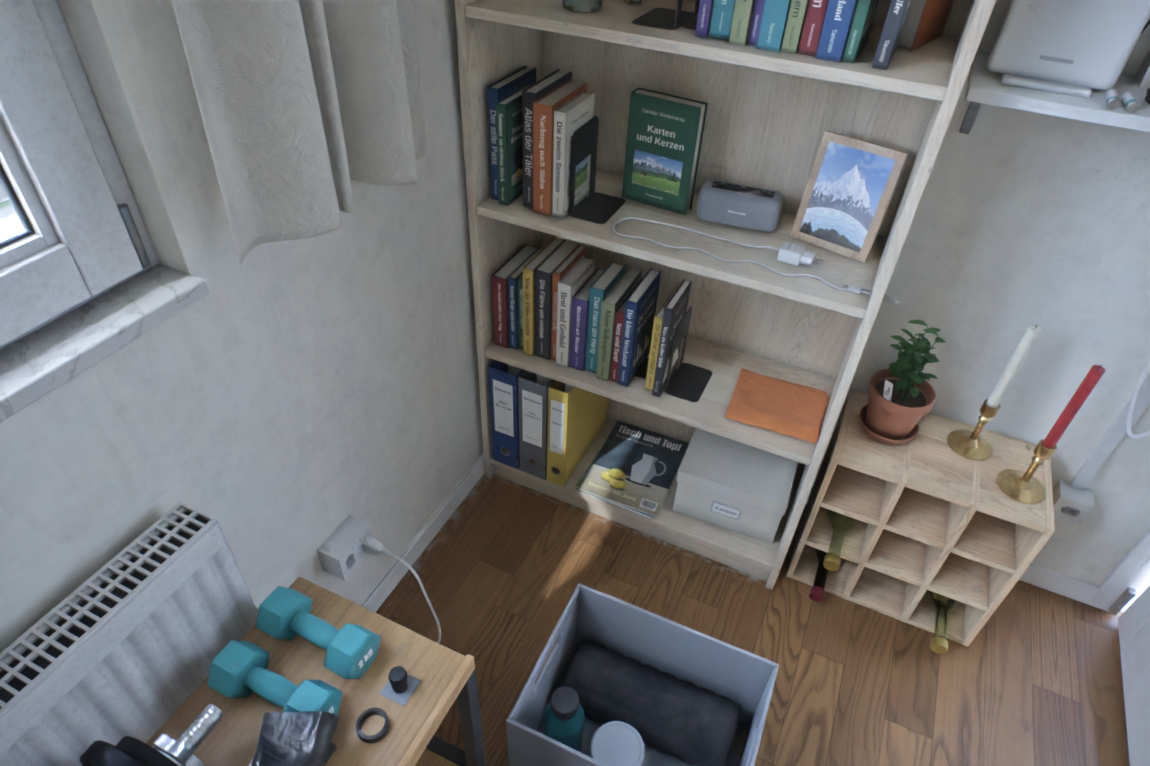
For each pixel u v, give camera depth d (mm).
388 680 997
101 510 894
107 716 880
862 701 1521
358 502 1440
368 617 1069
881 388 1508
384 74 911
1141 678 1499
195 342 947
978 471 1469
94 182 789
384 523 1565
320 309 1155
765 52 1059
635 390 1581
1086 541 1645
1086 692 1558
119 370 857
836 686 1544
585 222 1399
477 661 1551
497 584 1700
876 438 1514
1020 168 1266
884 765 1422
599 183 1536
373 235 1221
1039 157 1244
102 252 822
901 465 1472
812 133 1356
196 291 887
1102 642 1653
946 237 1387
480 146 1377
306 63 779
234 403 1045
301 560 1321
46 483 816
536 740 1195
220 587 997
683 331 1558
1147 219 1230
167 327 900
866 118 1301
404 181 1005
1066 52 1020
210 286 942
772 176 1437
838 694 1530
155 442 938
